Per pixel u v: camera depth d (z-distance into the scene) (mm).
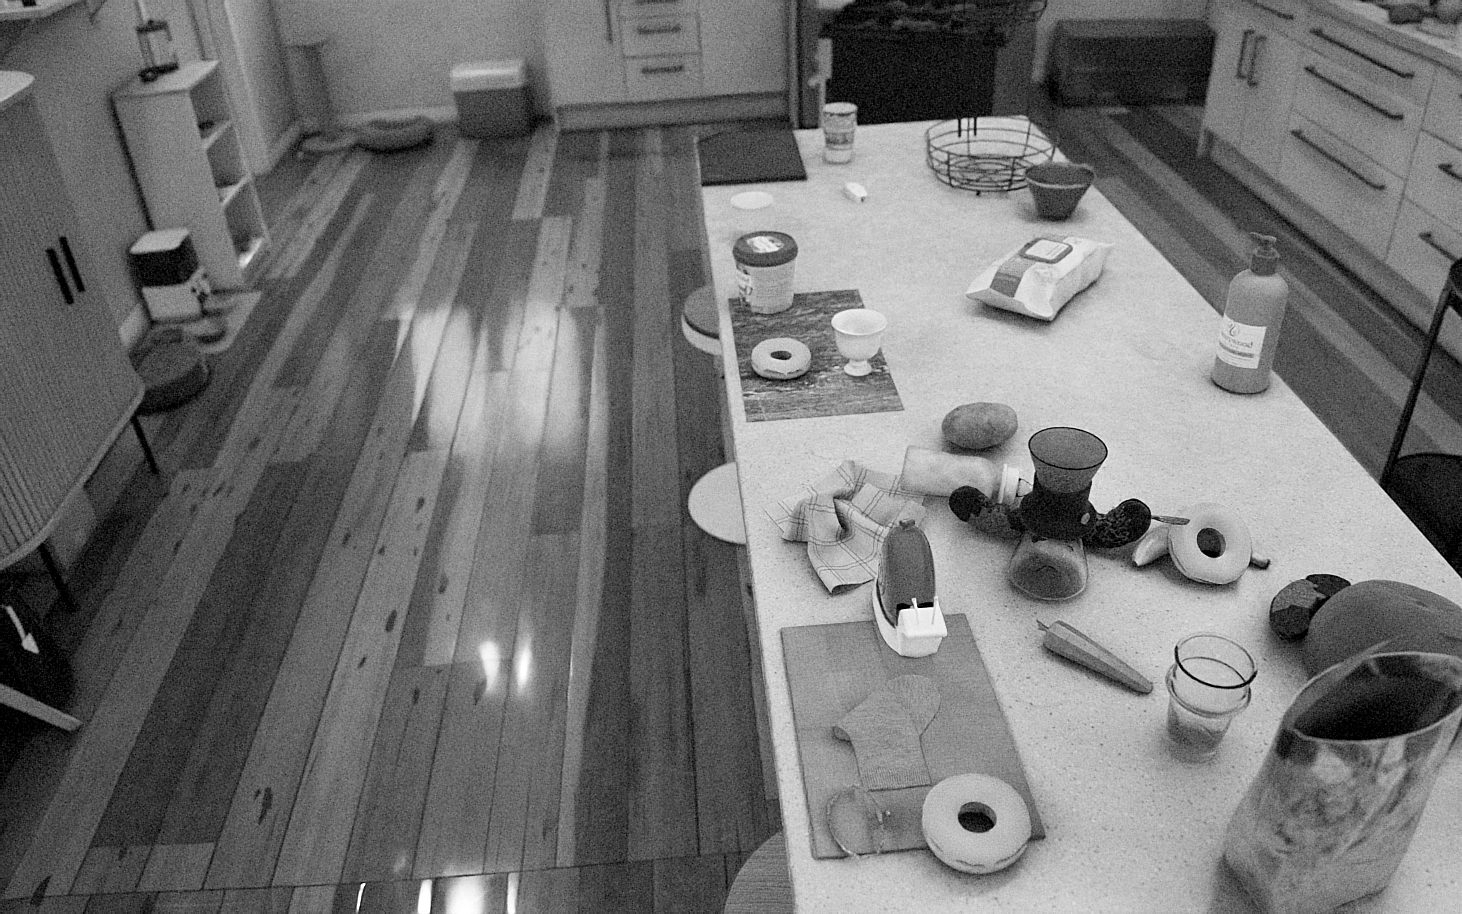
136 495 3063
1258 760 1035
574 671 2413
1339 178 3844
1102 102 5625
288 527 2906
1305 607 1163
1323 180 3949
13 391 2418
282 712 2347
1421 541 1289
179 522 2946
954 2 3799
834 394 1634
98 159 3693
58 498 2581
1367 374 3311
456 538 2833
